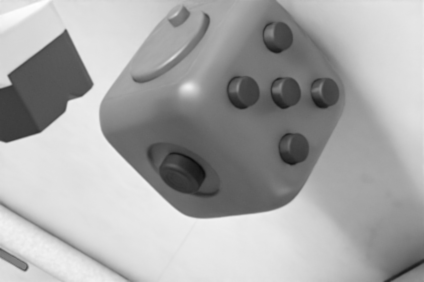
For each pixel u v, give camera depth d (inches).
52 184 11.26
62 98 5.90
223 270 11.29
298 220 10.18
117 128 7.64
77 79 6.05
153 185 8.03
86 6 9.04
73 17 9.20
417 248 9.84
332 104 7.87
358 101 8.70
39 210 11.74
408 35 8.00
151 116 7.35
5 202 11.88
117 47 9.28
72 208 11.47
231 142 7.26
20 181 11.44
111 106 7.67
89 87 6.13
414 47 8.06
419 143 8.81
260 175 7.40
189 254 11.30
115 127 7.65
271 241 10.59
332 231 10.11
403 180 9.21
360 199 9.61
